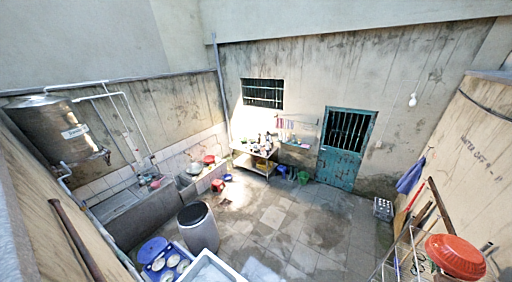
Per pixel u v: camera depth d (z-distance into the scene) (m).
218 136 4.764
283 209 3.398
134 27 2.766
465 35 1.914
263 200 3.628
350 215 3.217
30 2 1.913
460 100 2.003
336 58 2.689
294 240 2.823
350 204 3.450
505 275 1.020
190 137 3.950
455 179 1.705
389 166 3.017
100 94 2.425
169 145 3.540
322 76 2.924
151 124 3.128
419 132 2.555
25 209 0.497
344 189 3.775
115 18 2.546
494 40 1.826
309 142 3.685
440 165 2.042
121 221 2.534
